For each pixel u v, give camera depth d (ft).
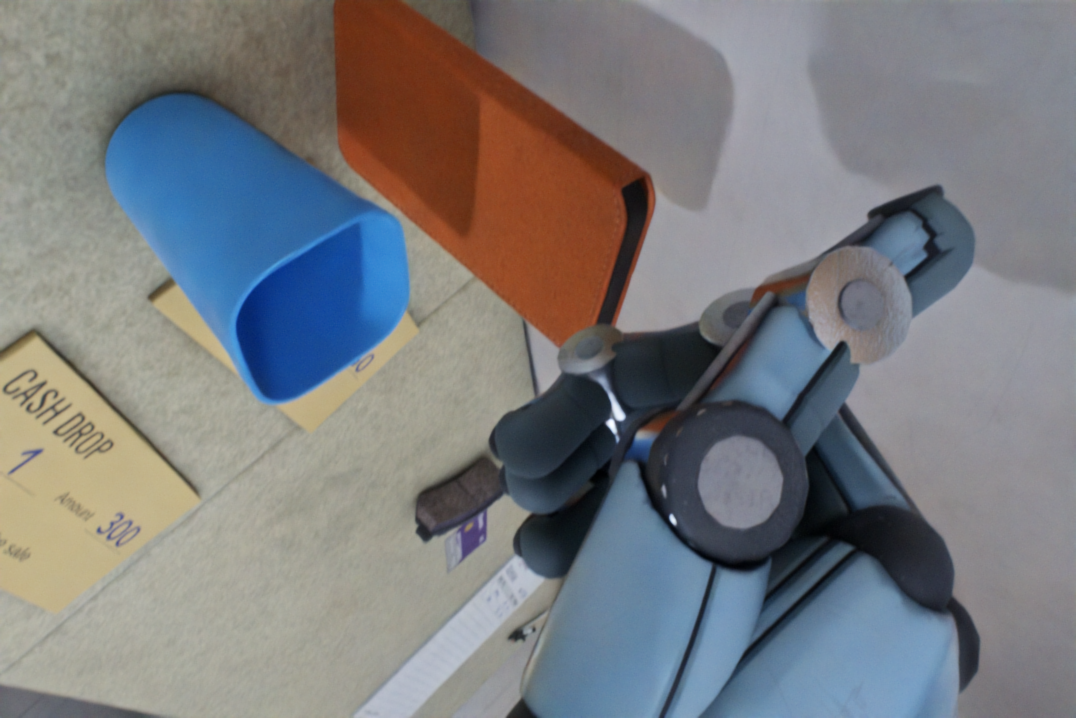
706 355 0.543
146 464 1.294
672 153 1.095
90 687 1.628
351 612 2.387
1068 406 0.859
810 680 0.346
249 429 1.459
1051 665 1.228
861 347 0.410
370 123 1.084
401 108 1.015
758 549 0.379
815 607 0.363
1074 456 0.901
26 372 1.020
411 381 1.769
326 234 0.774
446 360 1.822
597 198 0.836
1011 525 1.072
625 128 1.140
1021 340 0.848
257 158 0.848
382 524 2.144
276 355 0.932
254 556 1.765
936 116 0.747
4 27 0.774
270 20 0.970
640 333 0.588
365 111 1.079
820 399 0.401
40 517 1.200
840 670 0.350
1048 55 0.635
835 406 0.411
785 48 0.828
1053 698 1.290
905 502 0.407
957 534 1.185
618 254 0.873
